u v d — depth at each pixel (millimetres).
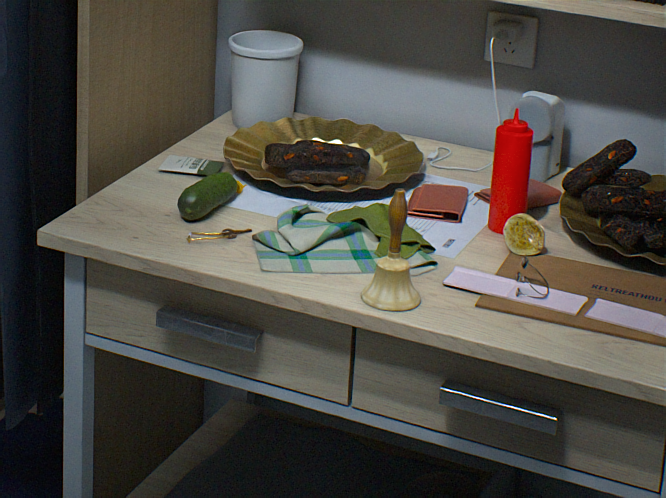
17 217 2750
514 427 2256
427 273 2409
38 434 3310
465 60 2872
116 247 2463
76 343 2574
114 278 2510
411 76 2928
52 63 2686
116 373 2962
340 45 2978
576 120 2805
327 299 2319
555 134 2743
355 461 2984
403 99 2946
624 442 2185
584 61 2773
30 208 2789
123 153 2848
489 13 2820
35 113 2668
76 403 2605
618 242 2444
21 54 2684
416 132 2951
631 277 2405
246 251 2463
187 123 3045
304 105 3043
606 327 2252
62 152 2752
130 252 2448
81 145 2741
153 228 2533
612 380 2136
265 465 2967
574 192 2602
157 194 2660
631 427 2175
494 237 2538
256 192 2678
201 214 2553
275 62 2896
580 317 2278
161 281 2471
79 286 2543
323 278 2383
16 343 2819
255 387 2442
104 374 2922
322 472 2943
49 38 2669
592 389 2187
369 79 2968
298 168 2708
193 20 2997
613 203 2495
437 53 2894
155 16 2867
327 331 2357
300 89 3039
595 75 2770
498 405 2229
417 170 2720
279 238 2479
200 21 3022
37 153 2692
